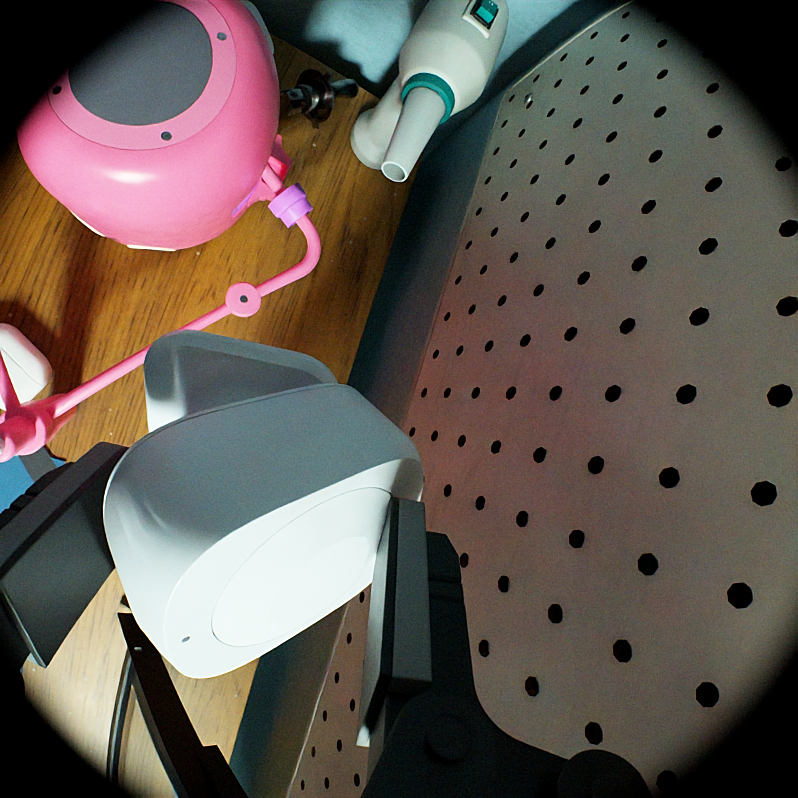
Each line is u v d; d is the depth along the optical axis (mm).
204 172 177
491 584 157
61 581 59
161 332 299
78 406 274
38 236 256
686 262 126
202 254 309
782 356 94
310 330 351
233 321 322
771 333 98
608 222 163
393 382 352
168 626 56
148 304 294
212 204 198
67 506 59
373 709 52
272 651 396
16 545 51
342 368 365
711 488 101
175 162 167
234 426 67
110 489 62
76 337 272
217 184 187
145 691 214
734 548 91
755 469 93
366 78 387
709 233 121
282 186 240
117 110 151
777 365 95
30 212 252
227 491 57
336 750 205
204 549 52
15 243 249
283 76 330
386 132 328
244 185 206
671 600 100
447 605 64
